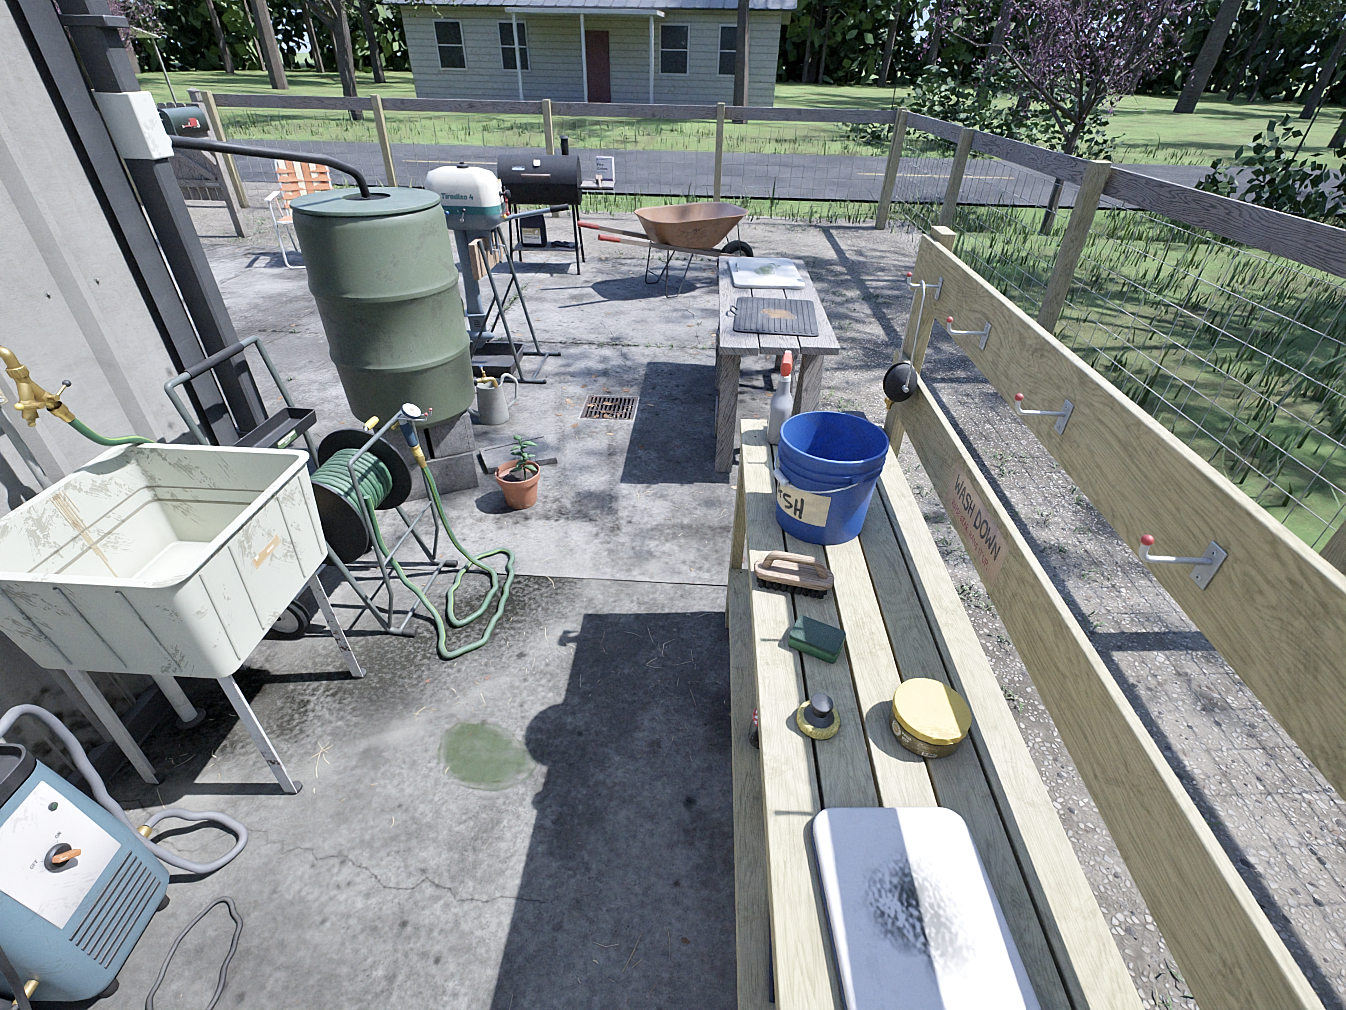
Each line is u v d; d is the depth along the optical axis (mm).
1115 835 813
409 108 7928
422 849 1723
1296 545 594
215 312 2063
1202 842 678
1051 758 1987
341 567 2181
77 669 1527
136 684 1980
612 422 3758
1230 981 635
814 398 3156
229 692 1592
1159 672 2278
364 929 1564
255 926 1565
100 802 1501
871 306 5644
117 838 1413
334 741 1988
